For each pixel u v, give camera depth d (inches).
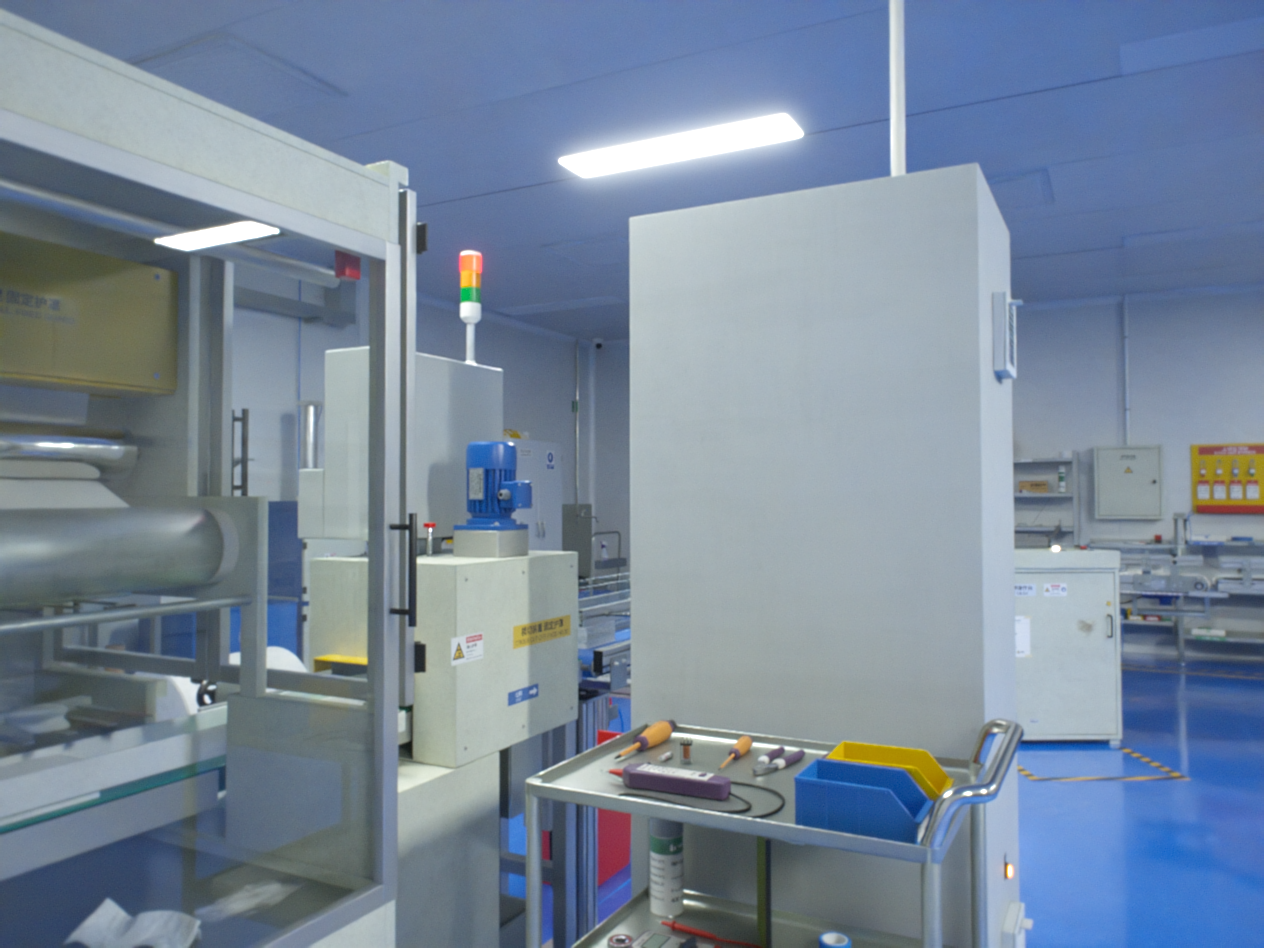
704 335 74.04
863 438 68.04
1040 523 319.65
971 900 62.01
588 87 151.55
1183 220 225.76
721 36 134.90
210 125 44.02
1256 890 120.88
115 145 39.84
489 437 95.15
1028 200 207.89
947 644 65.00
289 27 131.95
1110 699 192.01
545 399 370.88
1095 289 300.91
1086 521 313.15
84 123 38.67
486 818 77.48
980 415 64.39
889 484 67.10
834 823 50.84
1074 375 315.93
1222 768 174.97
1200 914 114.00
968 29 133.09
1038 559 192.13
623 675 104.36
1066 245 247.97
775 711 70.59
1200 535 285.68
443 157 182.52
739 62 142.99
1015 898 77.94
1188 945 106.15
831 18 129.92
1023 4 126.37
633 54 140.30
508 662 80.38
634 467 76.62
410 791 69.38
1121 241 244.23
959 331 65.15
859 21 130.76
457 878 74.03
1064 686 191.93
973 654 64.19
